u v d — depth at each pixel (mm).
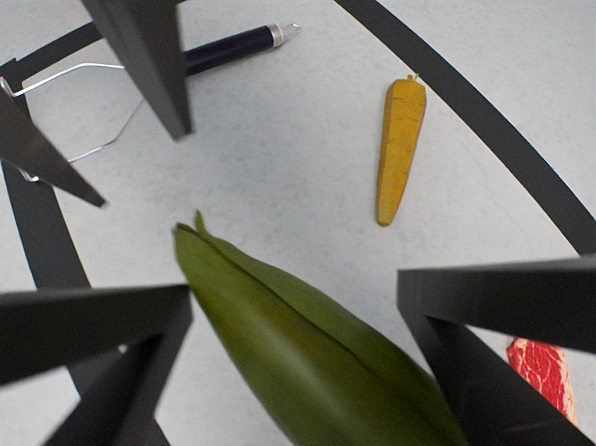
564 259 60
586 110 357
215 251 99
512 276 55
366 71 364
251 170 318
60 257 285
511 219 303
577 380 250
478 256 290
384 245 293
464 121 342
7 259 283
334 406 78
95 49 379
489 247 293
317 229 298
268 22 392
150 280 280
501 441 58
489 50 385
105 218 299
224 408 246
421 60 373
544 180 319
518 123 345
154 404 79
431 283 84
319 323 87
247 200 307
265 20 393
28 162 56
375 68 366
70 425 65
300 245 292
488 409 65
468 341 80
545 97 361
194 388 250
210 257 98
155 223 298
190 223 298
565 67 383
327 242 294
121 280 279
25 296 52
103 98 350
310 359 82
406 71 366
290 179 315
